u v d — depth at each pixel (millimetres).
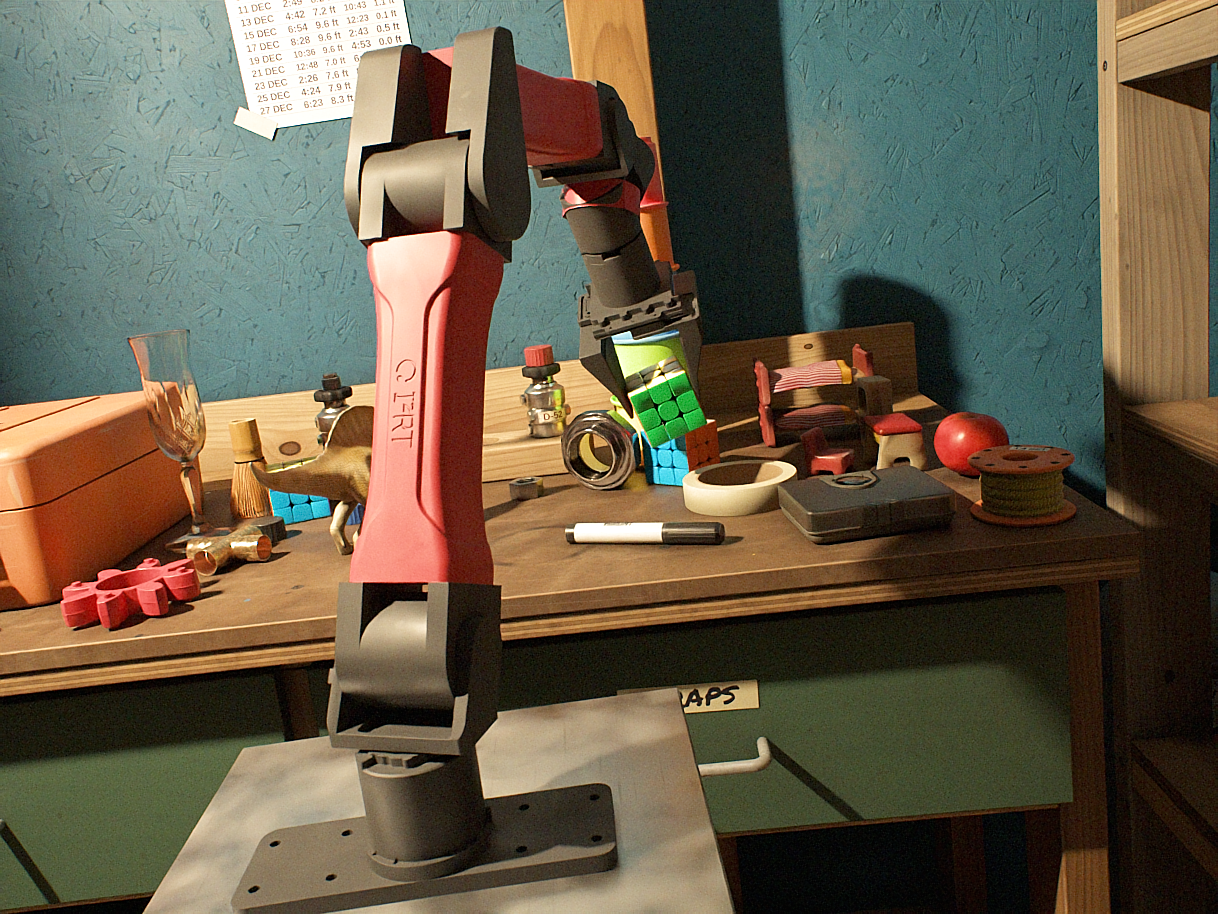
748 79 1288
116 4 1284
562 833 560
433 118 635
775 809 836
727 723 821
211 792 842
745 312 1350
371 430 920
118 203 1335
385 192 586
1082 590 811
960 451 907
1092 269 1330
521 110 665
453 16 1278
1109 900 869
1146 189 1003
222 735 831
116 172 1327
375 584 559
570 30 1145
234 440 1097
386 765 538
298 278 1351
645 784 616
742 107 1295
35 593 884
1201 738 1113
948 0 1264
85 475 936
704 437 1025
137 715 828
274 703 824
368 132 598
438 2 1275
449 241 568
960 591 766
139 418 1048
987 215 1318
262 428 1373
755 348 1338
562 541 890
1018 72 1280
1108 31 983
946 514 801
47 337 1374
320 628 780
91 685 795
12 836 853
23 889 863
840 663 808
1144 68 928
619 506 976
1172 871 1158
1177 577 1086
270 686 821
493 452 1121
